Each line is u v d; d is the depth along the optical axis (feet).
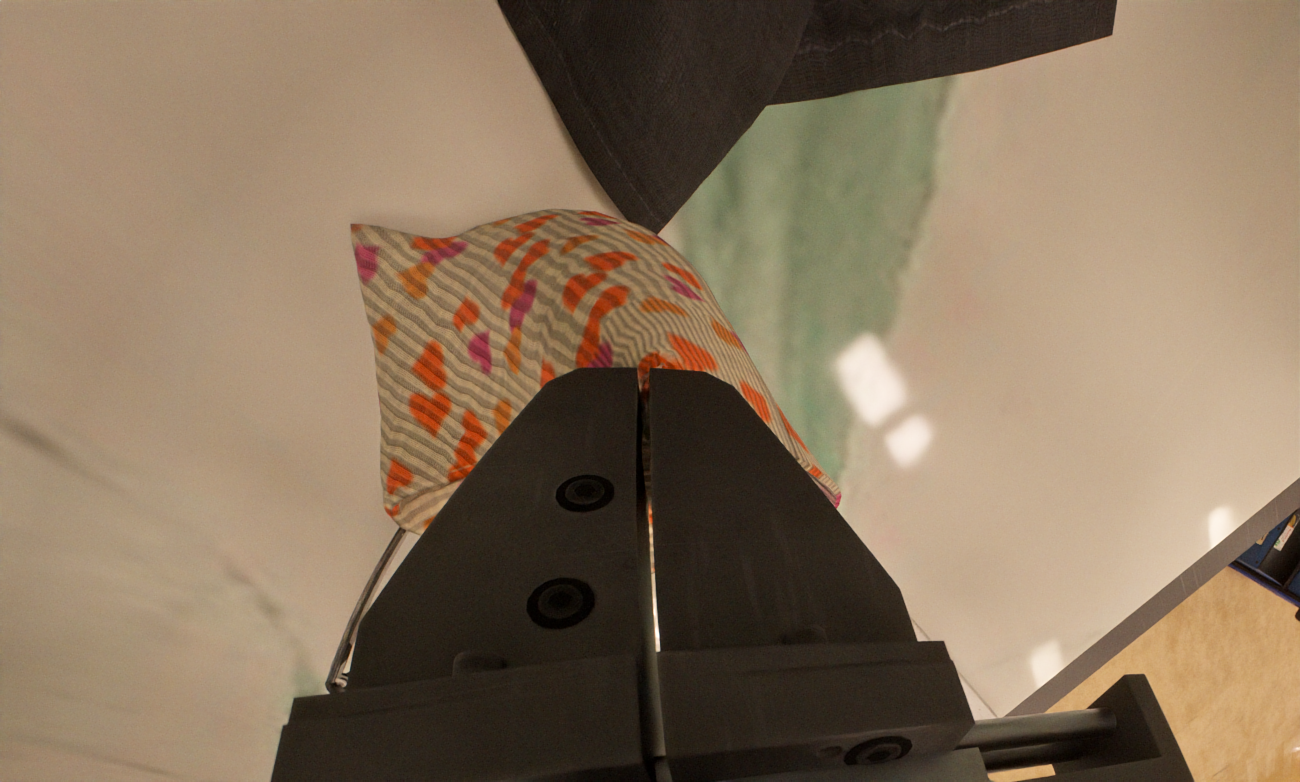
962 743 0.242
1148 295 0.706
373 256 0.412
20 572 0.513
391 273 0.411
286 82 0.389
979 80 0.491
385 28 0.385
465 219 0.441
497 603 0.184
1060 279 0.660
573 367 0.338
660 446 0.240
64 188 0.400
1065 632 1.161
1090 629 1.180
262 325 0.446
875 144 0.499
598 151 0.419
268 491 0.517
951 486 0.847
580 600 0.193
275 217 0.417
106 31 0.374
